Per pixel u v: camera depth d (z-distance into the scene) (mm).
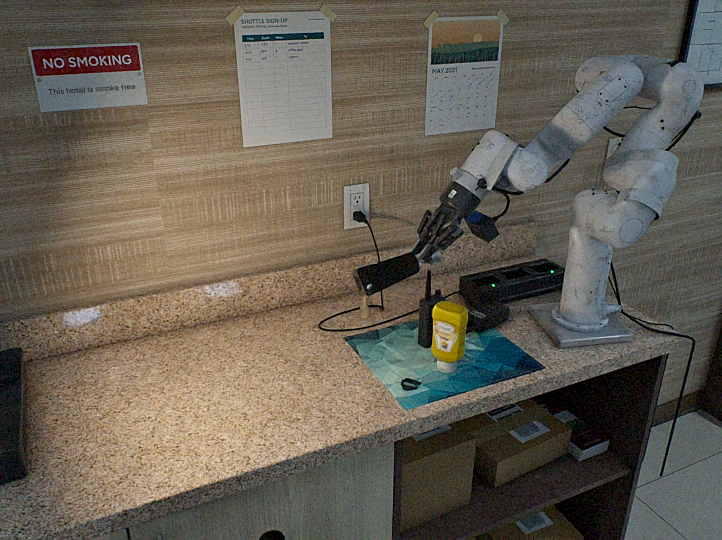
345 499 1241
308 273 1597
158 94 1308
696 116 1313
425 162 1649
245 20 1325
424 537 1468
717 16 1886
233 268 1528
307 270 1593
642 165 1280
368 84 1499
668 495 2247
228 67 1347
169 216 1413
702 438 2523
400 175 1631
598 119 1248
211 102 1359
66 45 1204
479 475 1650
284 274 1569
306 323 1528
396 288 1698
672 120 1301
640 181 1269
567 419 1801
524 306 1604
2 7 1140
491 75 1633
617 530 1773
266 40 1358
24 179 1260
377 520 1304
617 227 1289
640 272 2194
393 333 1482
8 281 1319
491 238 1324
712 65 1955
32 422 1189
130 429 1171
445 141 1651
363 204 1611
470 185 1266
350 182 1576
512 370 1342
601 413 1747
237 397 1259
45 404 1240
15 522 971
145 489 1033
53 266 1347
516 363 1367
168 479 1054
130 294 1442
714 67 1962
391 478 1275
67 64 1216
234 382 1306
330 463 1188
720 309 2492
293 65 1404
